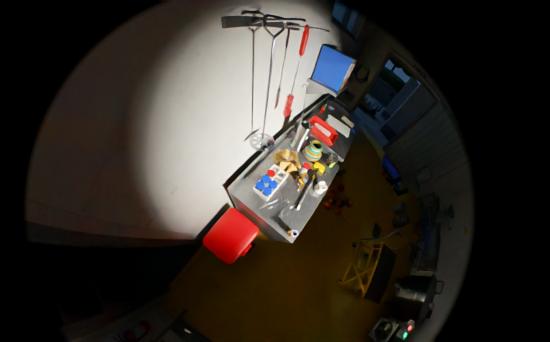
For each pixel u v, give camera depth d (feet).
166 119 0.854
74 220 0.465
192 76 0.689
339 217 5.725
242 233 3.459
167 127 0.925
